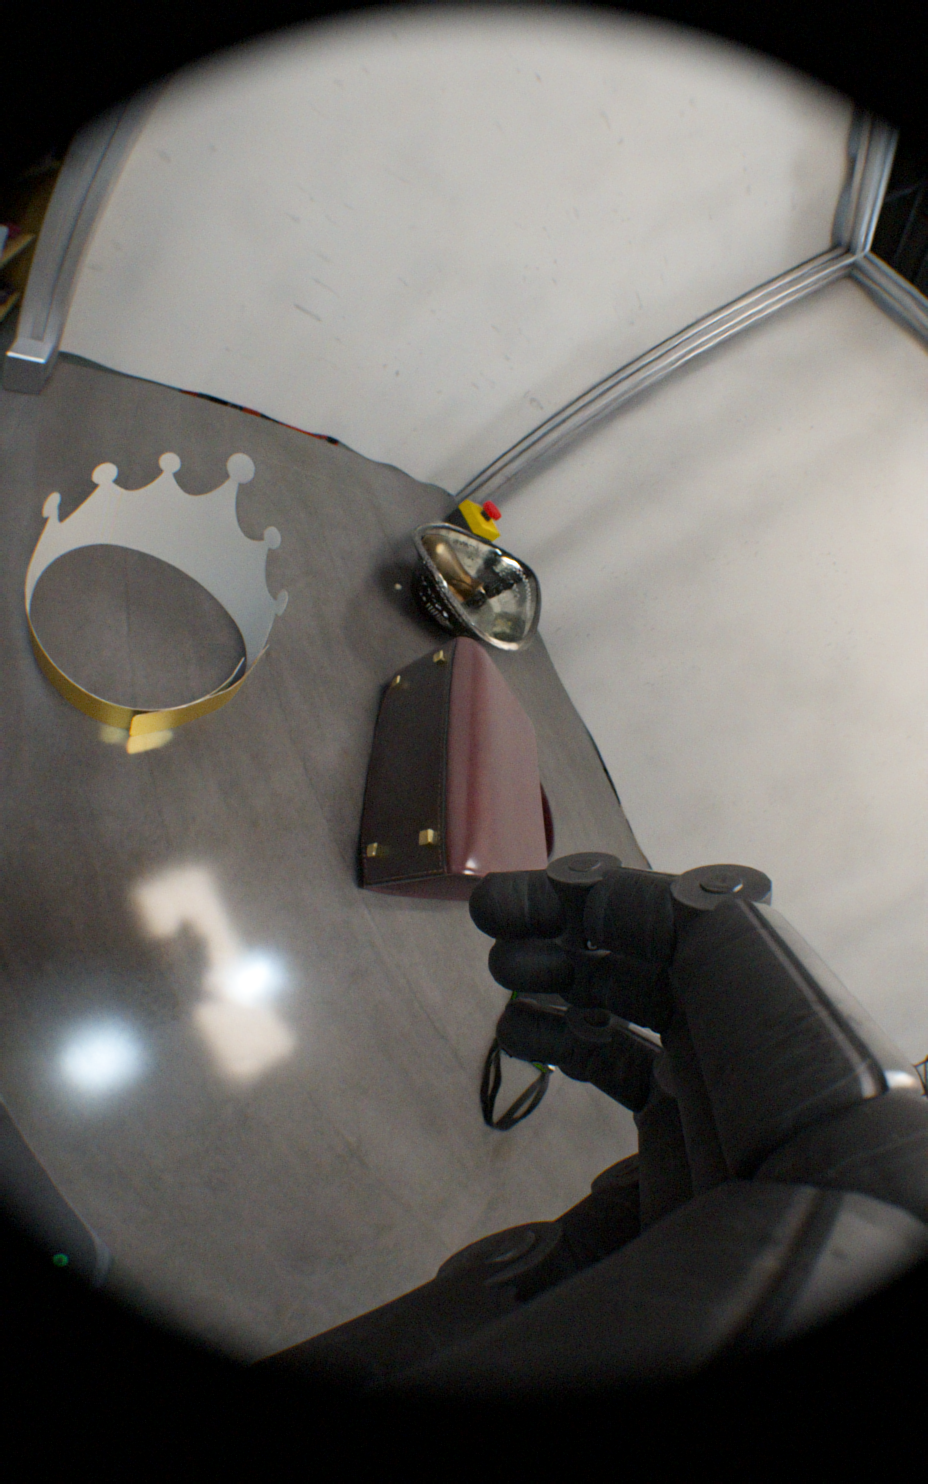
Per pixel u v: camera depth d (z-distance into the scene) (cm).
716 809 61.0
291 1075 15.2
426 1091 20.1
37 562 14.0
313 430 46.9
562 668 73.8
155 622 21.6
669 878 5.9
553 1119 25.2
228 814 21.1
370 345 37.4
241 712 24.9
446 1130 18.9
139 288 16.8
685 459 56.9
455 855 22.5
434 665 33.7
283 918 20.6
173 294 19.3
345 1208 11.3
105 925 12.5
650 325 46.8
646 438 59.9
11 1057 5.7
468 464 71.1
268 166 12.4
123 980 11.8
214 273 19.8
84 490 18.6
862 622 45.6
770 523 51.0
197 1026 13.3
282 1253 7.4
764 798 56.5
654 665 65.1
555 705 66.8
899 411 34.0
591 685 71.3
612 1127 29.0
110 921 12.8
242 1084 13.0
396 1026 21.8
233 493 20.6
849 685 47.5
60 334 14.1
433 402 51.2
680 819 64.5
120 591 19.9
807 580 49.5
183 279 18.5
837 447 42.3
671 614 62.1
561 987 7.2
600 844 57.1
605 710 71.3
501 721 33.1
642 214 25.5
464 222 24.3
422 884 28.8
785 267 33.2
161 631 21.8
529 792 34.5
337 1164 13.1
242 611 26.4
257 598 25.2
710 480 55.0
